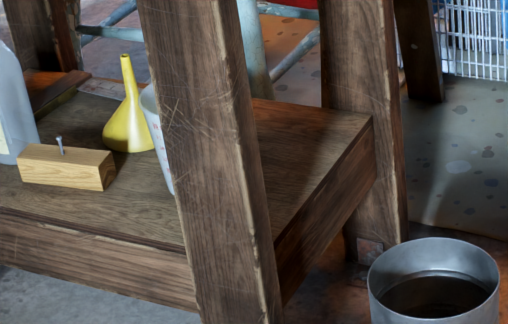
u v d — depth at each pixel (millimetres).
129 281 1343
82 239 1341
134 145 1448
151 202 1349
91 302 1620
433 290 1424
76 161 1378
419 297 1430
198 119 1095
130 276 1337
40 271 1416
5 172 1452
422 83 1964
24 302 1638
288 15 2063
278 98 2063
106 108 1565
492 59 2041
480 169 1785
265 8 2083
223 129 1087
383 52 1403
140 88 1584
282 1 2387
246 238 1154
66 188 1400
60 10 1654
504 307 1497
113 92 1585
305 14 2042
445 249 1384
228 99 1063
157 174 1401
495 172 1772
